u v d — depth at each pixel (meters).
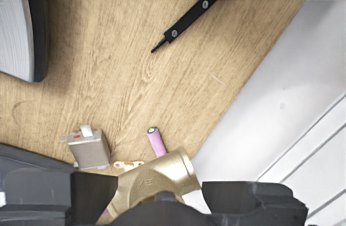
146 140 0.335
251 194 0.114
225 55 0.275
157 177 0.173
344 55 0.259
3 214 0.093
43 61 0.206
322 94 0.266
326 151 0.197
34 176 0.098
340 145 0.189
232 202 0.132
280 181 0.232
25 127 0.274
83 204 0.118
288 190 0.117
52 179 0.099
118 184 0.184
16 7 0.173
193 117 0.327
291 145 0.231
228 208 0.136
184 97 0.300
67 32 0.220
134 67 0.257
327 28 0.288
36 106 0.260
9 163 0.260
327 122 0.203
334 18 0.285
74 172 0.105
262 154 0.322
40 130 0.281
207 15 0.239
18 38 0.182
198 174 0.457
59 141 0.299
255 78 0.379
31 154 0.288
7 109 0.256
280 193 0.117
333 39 0.276
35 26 0.188
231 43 0.266
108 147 0.326
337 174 0.185
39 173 0.098
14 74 0.197
